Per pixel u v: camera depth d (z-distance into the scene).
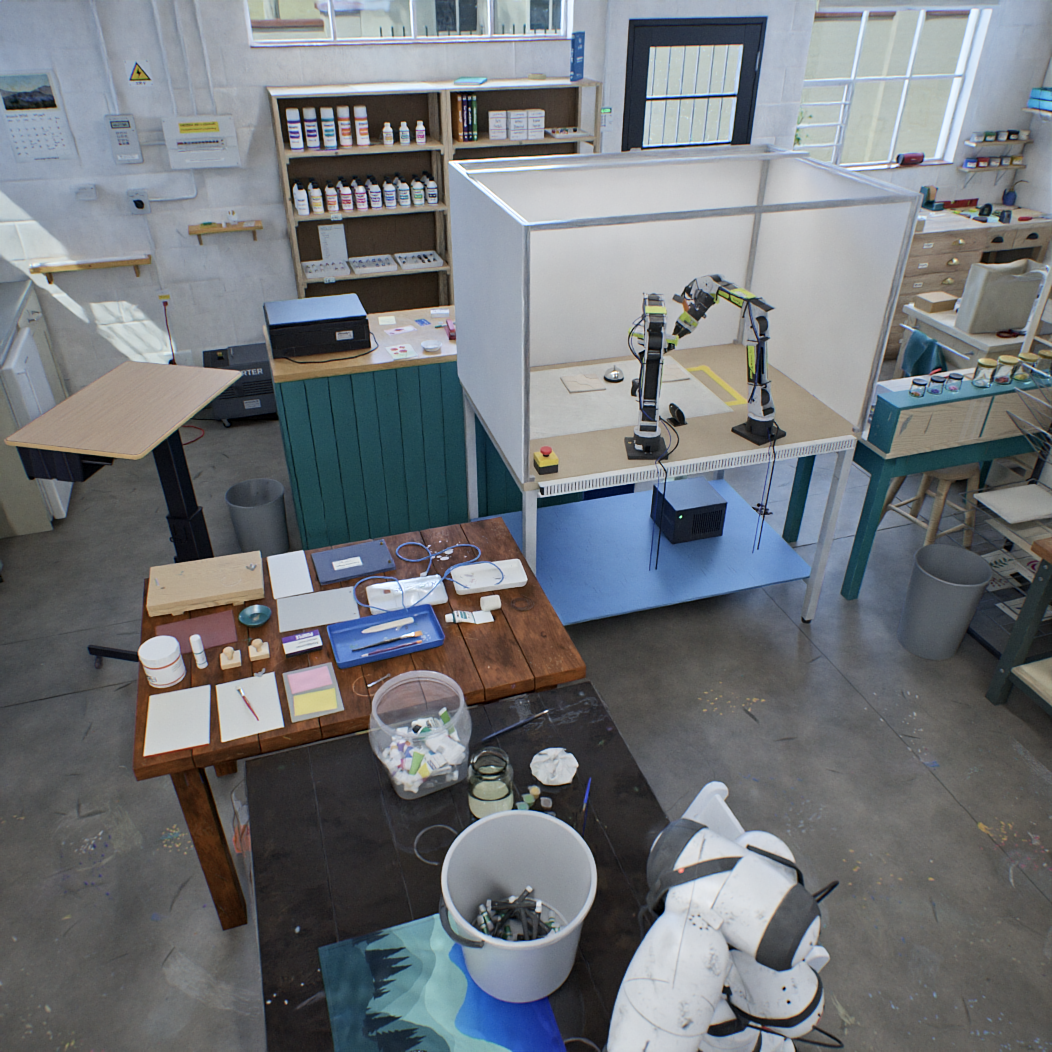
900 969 2.440
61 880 2.670
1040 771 3.035
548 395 3.449
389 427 3.834
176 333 5.156
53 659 3.511
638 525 3.922
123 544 4.199
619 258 3.542
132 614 3.752
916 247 5.645
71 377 5.104
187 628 2.446
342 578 2.633
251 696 2.225
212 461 4.892
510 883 1.750
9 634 3.640
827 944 2.501
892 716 3.254
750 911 1.012
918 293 5.852
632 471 2.948
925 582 3.361
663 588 3.531
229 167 4.770
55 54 4.265
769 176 3.500
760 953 1.006
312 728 2.135
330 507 3.958
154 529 4.310
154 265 4.919
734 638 3.626
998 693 3.269
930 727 3.208
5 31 4.159
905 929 2.540
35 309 4.702
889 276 2.924
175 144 4.570
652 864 1.088
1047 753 3.104
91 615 3.746
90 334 5.009
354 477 3.913
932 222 5.805
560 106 5.129
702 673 3.448
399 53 4.733
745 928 1.012
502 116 4.832
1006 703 3.312
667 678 3.424
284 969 1.656
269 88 4.539
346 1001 1.604
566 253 3.464
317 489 3.887
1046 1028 2.306
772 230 3.542
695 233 3.580
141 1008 2.346
